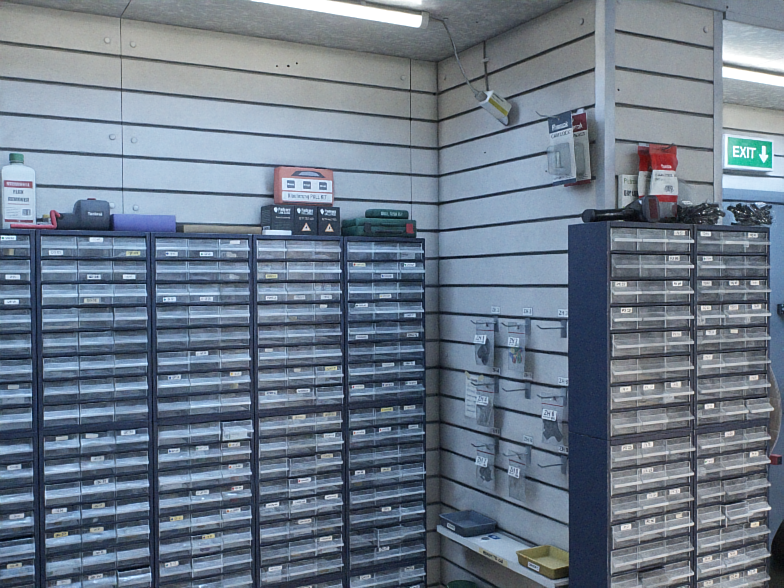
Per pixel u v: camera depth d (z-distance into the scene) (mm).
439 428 3059
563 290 2411
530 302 2549
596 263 2095
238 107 2661
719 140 2458
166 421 2417
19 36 2354
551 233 2455
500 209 2680
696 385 2217
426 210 2997
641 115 2312
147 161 2528
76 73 2428
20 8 2355
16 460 2234
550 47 2446
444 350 2998
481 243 2779
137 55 2509
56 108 2403
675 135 2375
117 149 2486
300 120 2762
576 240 2161
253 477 2545
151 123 2532
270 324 2565
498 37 2676
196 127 2598
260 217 2701
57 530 2281
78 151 2434
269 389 2566
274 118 2719
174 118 2565
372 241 2758
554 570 2271
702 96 2425
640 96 2309
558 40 2414
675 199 2260
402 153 2947
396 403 2779
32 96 2373
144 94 2521
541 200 2494
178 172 2573
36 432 2251
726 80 3308
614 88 2261
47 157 2394
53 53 2398
